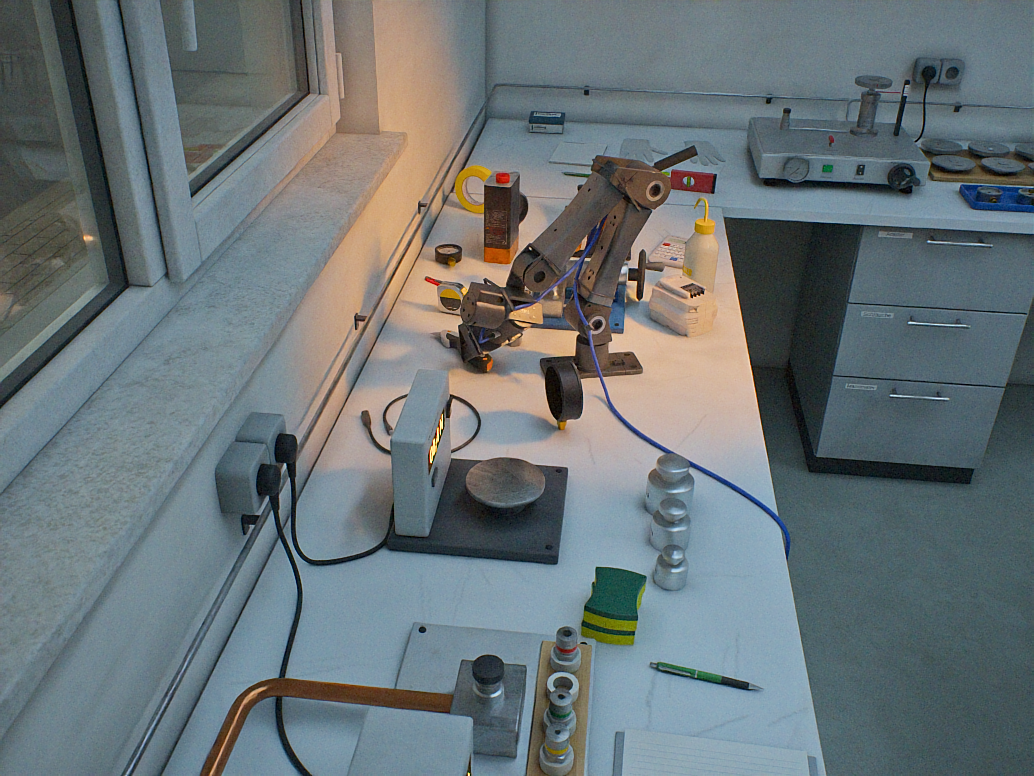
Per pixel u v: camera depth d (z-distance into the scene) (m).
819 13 3.114
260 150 1.507
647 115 3.336
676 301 2.024
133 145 1.130
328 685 1.166
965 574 2.770
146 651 1.063
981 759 2.234
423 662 1.243
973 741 2.277
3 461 0.926
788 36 3.159
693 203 2.707
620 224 1.759
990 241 2.690
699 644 1.296
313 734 1.163
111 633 0.982
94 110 1.095
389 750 0.964
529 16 3.216
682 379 1.887
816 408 3.132
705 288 2.034
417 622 1.304
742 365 1.937
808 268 3.419
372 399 1.807
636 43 3.222
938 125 3.246
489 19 3.235
